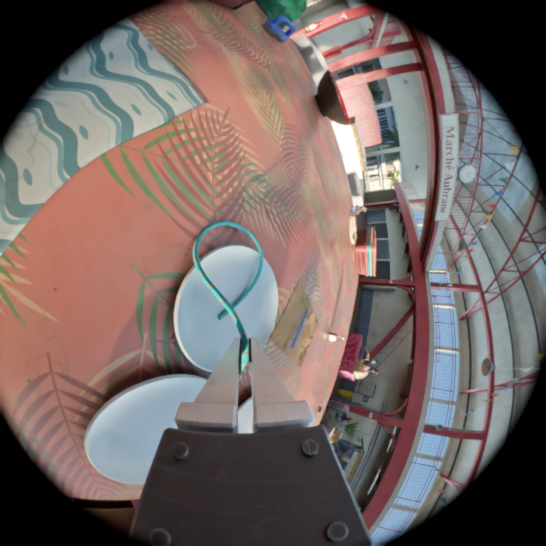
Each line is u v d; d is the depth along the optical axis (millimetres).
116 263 104
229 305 127
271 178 256
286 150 293
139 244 118
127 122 86
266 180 246
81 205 77
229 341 195
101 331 94
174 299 146
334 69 2792
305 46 644
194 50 101
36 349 51
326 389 732
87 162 72
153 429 112
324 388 687
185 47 91
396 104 6990
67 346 72
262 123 228
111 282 101
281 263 292
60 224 67
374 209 15979
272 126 251
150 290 128
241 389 225
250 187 218
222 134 169
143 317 123
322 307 501
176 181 136
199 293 160
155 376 128
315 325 456
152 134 107
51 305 65
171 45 77
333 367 784
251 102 201
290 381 361
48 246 62
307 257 383
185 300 144
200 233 159
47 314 62
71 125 51
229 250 180
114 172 91
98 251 92
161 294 136
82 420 67
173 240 142
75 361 75
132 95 79
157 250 131
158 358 132
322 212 467
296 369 382
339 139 1327
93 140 70
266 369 93
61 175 59
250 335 225
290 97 307
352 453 5416
